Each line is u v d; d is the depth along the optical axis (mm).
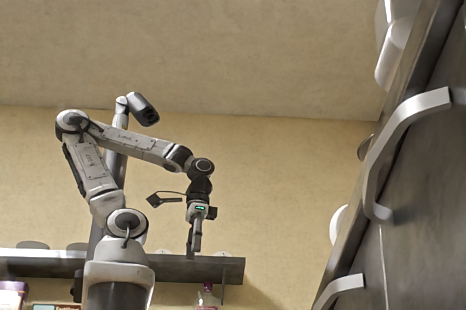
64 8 3569
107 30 3685
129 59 3855
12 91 4091
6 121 4094
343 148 4086
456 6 780
